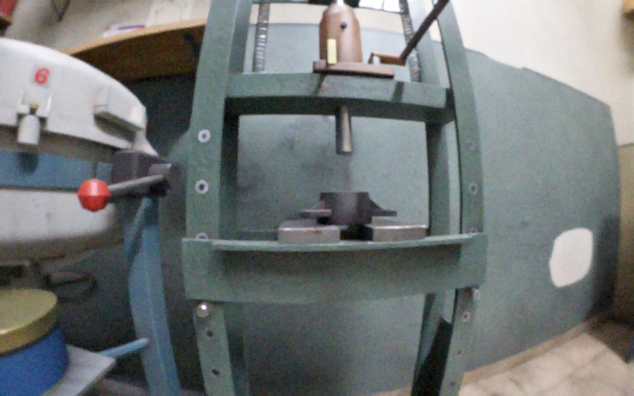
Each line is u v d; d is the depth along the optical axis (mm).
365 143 750
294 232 290
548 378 630
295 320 718
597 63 900
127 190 208
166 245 697
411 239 300
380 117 417
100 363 130
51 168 193
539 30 849
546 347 795
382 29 770
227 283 300
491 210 779
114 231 304
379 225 321
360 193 341
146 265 276
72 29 678
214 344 303
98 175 255
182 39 533
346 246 287
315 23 753
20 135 147
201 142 310
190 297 295
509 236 784
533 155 806
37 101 171
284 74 335
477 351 762
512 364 776
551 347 798
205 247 299
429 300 429
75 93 216
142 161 269
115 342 665
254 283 302
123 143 298
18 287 234
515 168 795
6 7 562
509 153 794
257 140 727
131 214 275
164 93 709
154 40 512
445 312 755
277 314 715
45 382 80
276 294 304
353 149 747
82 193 149
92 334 657
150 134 702
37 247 183
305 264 308
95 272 670
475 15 810
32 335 83
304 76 337
